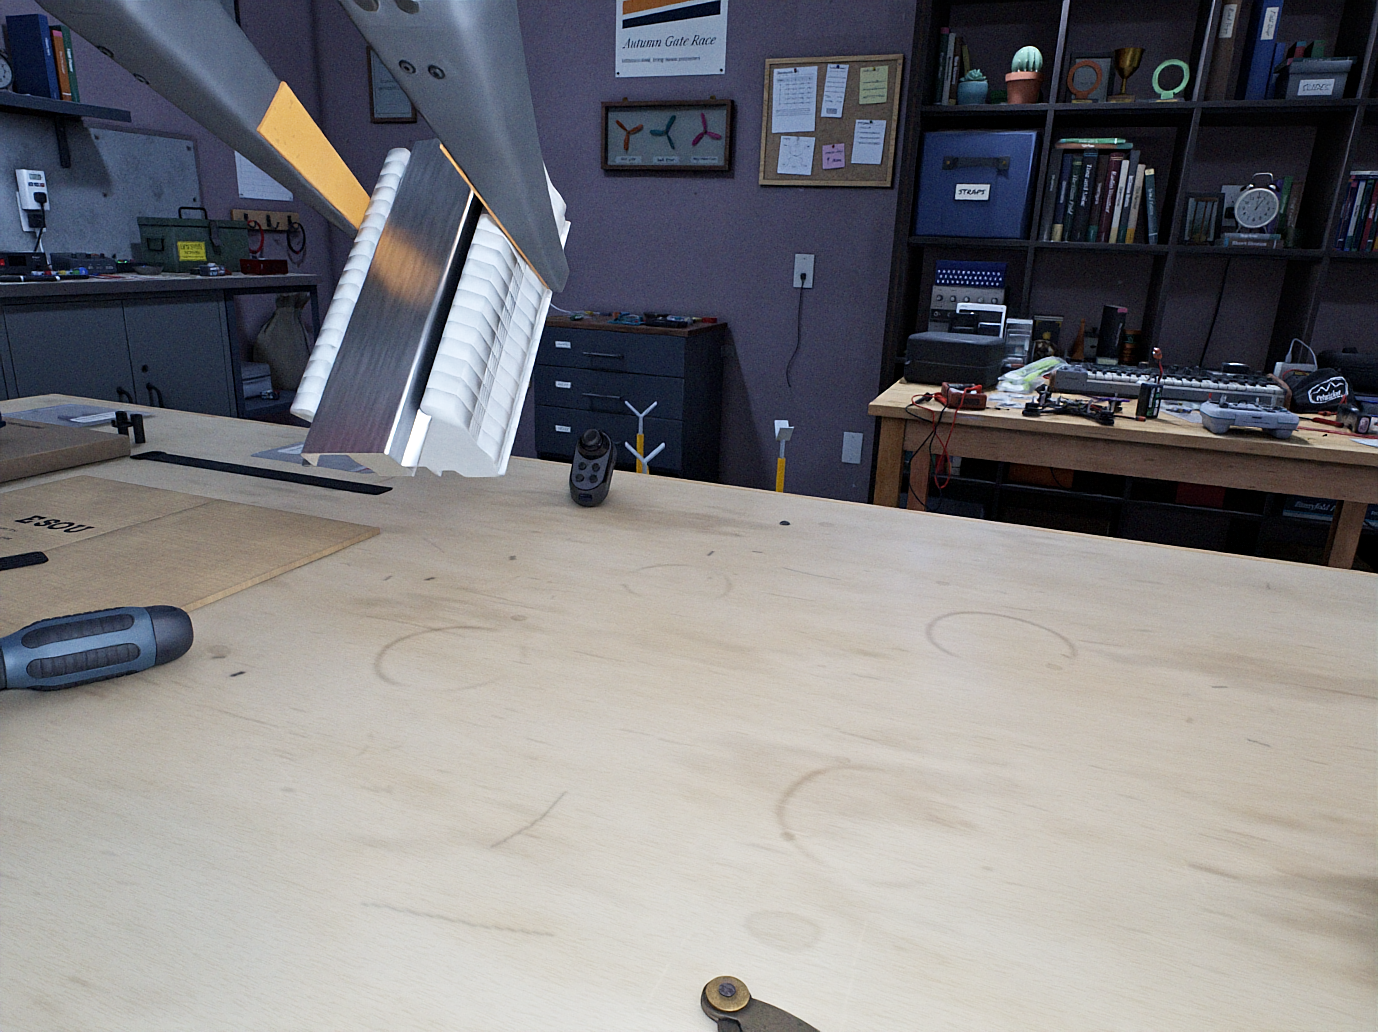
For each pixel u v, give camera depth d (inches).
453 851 12.18
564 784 13.76
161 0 7.87
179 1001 9.68
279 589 20.72
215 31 8.41
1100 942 10.99
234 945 10.45
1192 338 110.40
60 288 92.93
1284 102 87.76
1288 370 88.12
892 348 107.47
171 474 29.79
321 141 9.83
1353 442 69.83
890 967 10.49
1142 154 107.40
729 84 122.97
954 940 10.94
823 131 119.67
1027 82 96.65
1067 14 92.47
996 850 12.61
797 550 24.67
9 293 88.46
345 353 9.47
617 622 19.62
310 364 9.65
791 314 127.96
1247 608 21.75
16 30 102.35
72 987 9.80
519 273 10.29
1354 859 12.71
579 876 11.79
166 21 7.95
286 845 12.17
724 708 16.17
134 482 28.72
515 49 7.56
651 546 24.55
